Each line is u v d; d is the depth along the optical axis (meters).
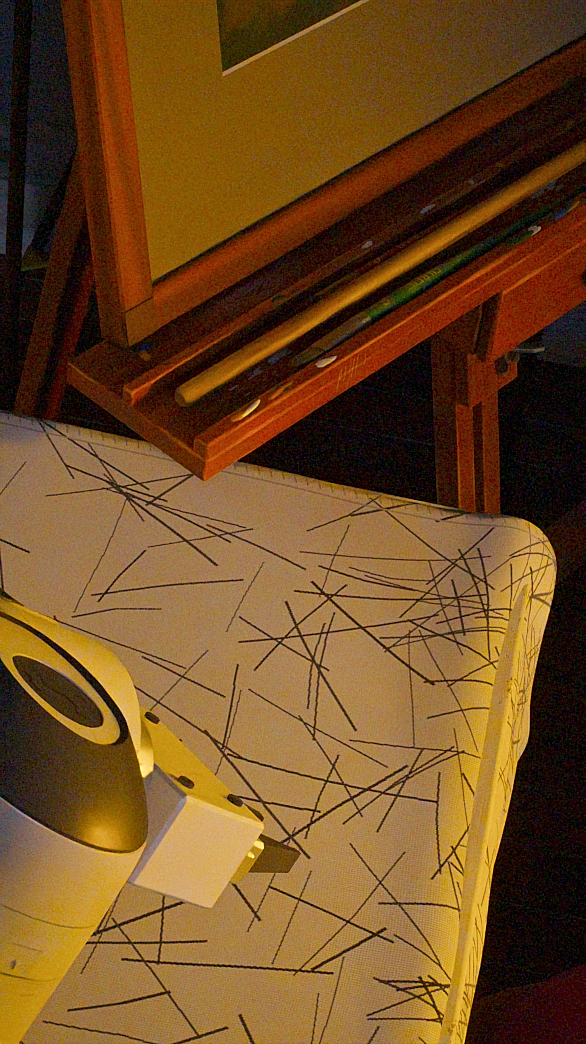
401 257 1.569
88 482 1.481
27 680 0.766
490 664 1.414
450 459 1.841
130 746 0.779
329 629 1.420
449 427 1.826
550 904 2.295
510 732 1.406
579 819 2.368
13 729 0.743
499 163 1.657
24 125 2.274
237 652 1.401
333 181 1.596
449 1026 1.245
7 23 2.681
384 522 1.485
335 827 1.322
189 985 1.244
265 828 1.317
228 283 1.548
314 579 1.446
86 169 1.450
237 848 0.928
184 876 0.919
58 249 2.055
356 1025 1.237
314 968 1.259
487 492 1.878
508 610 1.445
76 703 0.777
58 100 2.734
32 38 2.688
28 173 2.786
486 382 1.800
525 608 1.454
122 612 1.412
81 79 1.416
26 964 0.754
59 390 2.196
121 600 1.418
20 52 2.221
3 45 2.700
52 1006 1.226
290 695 1.383
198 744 1.351
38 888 0.742
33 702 0.751
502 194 1.622
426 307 1.546
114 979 1.241
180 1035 1.223
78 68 1.413
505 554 1.470
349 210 1.609
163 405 1.476
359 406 2.738
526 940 2.264
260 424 1.470
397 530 1.481
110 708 0.792
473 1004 1.646
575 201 1.636
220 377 1.482
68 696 0.777
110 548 1.445
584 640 2.530
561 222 1.621
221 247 1.537
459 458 1.836
